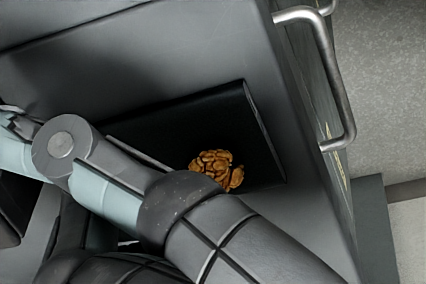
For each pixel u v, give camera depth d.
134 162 0.175
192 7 0.295
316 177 0.369
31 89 0.335
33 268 0.451
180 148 0.344
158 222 0.158
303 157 0.358
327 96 0.691
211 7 0.294
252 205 0.390
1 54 0.321
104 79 0.328
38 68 0.325
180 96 0.333
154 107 0.331
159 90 0.331
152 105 0.338
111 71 0.324
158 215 0.158
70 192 0.178
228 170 0.343
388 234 1.375
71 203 0.201
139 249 0.228
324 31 0.421
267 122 0.342
